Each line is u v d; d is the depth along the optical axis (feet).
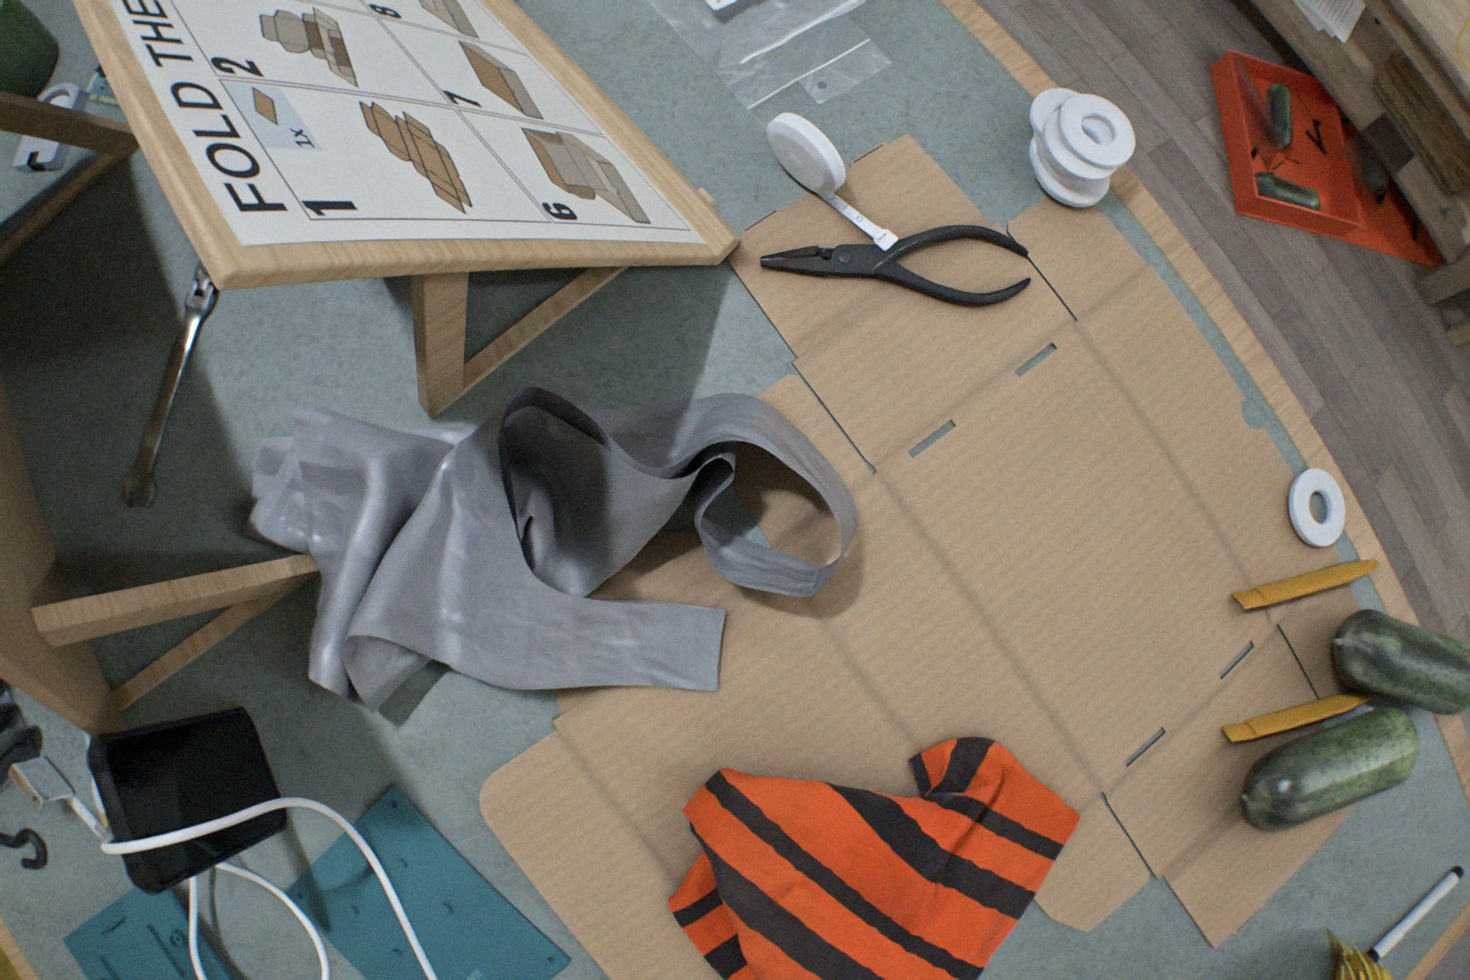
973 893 1.465
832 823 1.399
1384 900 1.453
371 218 0.860
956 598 1.542
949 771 1.461
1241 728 1.485
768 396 1.587
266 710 1.524
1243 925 1.450
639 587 1.546
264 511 1.503
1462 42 2.923
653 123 1.668
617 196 1.399
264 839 1.372
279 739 1.517
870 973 1.415
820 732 1.513
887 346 1.599
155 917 1.395
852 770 1.504
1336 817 1.475
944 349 1.598
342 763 1.513
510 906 1.468
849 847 1.396
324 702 1.527
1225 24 4.387
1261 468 1.570
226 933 1.462
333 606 1.358
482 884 1.473
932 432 1.580
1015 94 1.681
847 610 1.540
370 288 1.627
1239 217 4.209
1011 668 1.526
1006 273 1.618
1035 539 1.554
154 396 1.603
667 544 1.555
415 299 1.224
